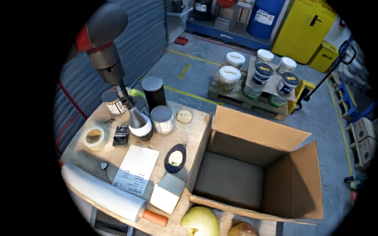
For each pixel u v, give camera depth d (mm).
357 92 2497
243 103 2036
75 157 596
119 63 393
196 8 2774
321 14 2243
